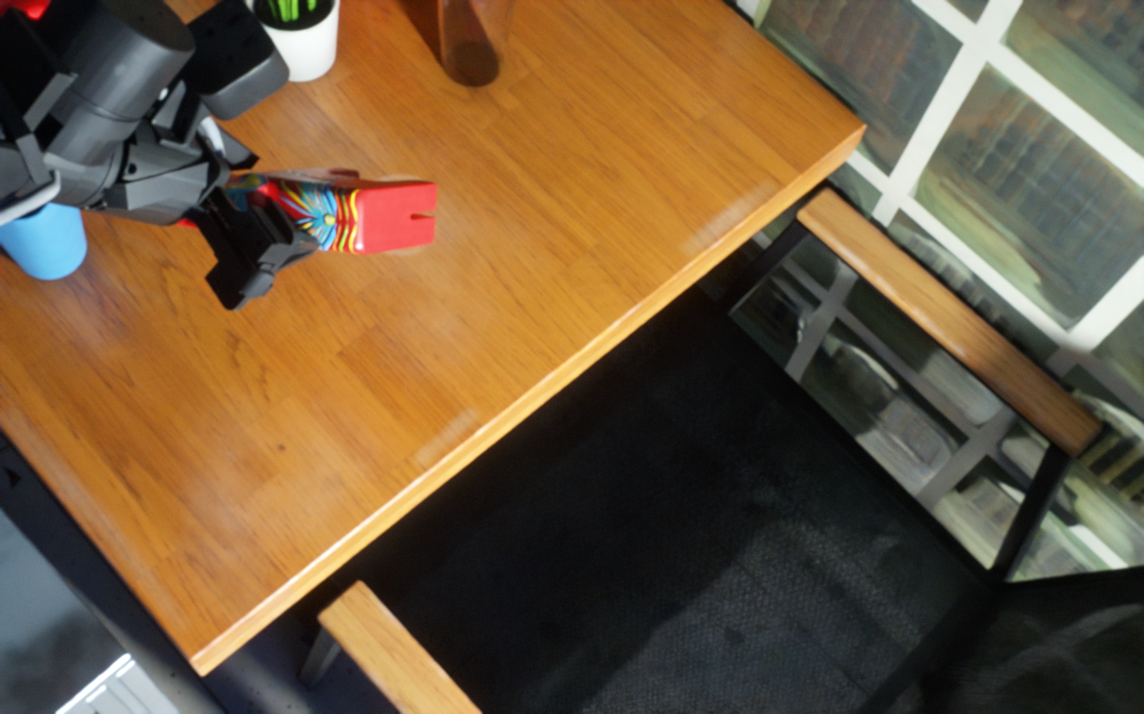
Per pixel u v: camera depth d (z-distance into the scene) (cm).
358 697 157.3
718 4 113.0
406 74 106.5
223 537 88.1
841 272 127.1
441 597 117.8
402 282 98.0
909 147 108.7
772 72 110.2
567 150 104.7
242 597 86.4
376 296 97.2
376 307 96.8
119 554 86.9
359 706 156.9
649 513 124.3
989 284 111.6
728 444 128.0
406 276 98.2
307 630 158.3
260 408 92.4
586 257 100.4
